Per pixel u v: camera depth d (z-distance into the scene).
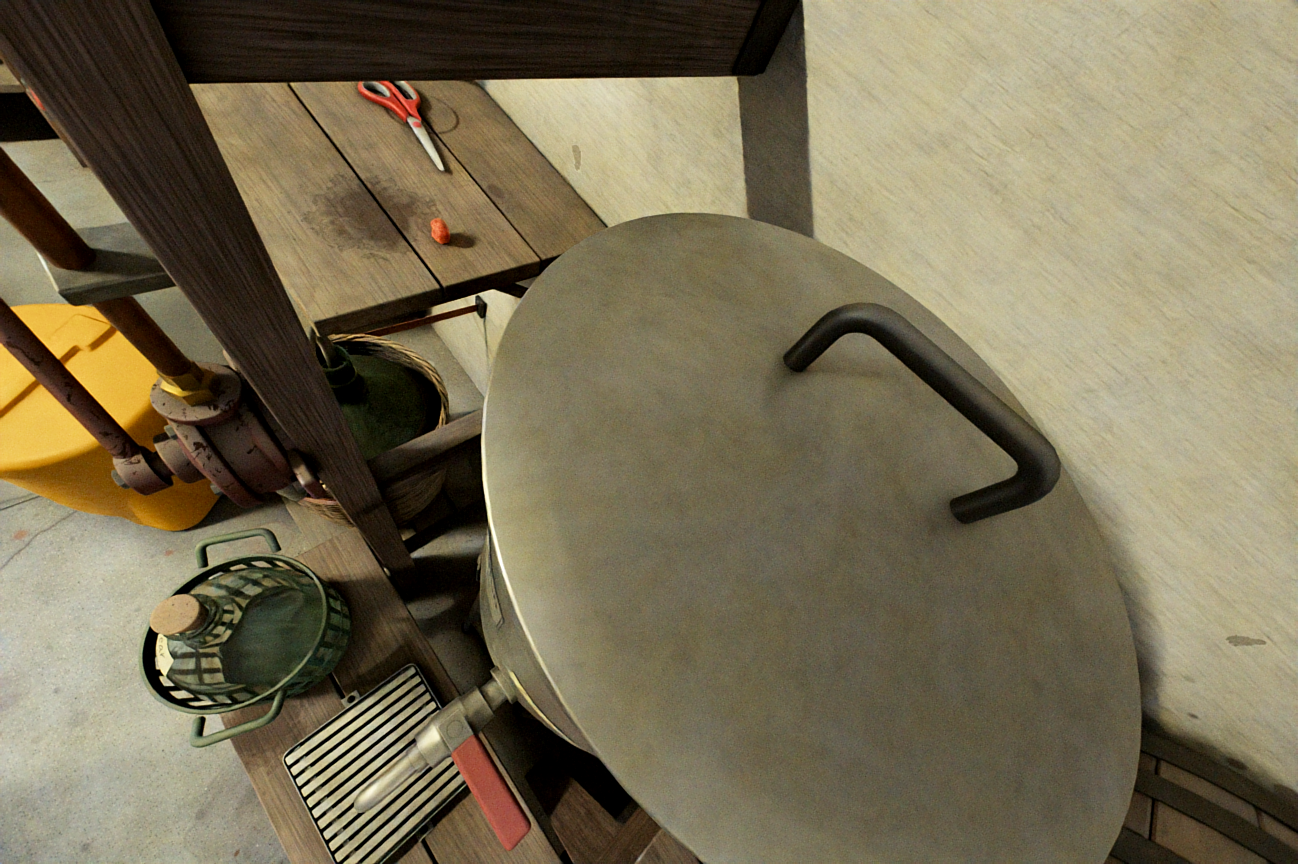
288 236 0.476
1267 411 0.292
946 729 0.151
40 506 0.990
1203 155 0.266
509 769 1.039
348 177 0.543
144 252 0.242
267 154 0.519
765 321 0.216
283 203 0.494
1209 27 0.246
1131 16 0.262
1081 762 0.166
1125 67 0.272
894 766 0.140
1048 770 0.159
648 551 0.148
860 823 0.131
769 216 0.480
